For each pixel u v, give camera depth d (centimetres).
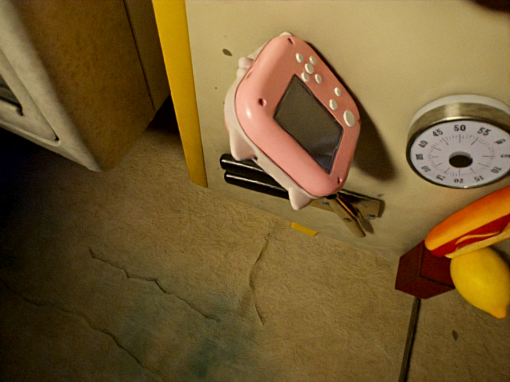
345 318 51.2
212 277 53.4
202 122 33.5
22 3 20.2
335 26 18.2
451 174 21.4
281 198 41.2
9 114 33.2
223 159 35.7
